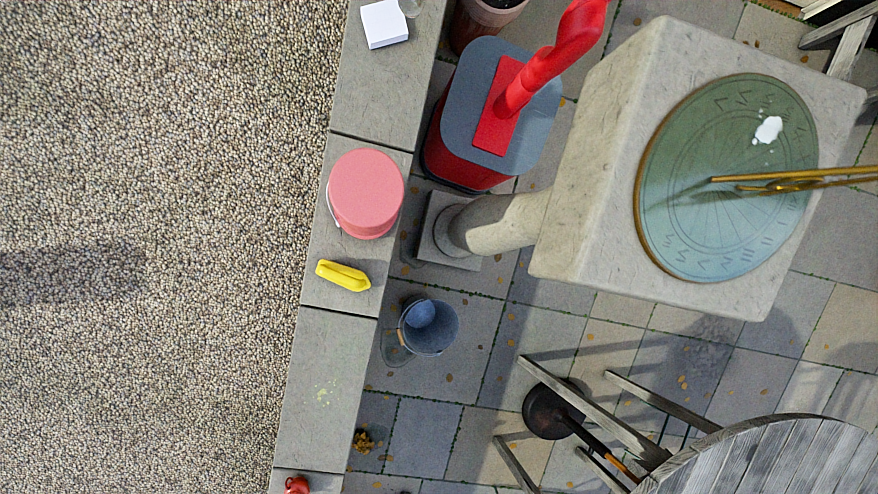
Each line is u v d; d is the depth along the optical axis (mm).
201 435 1119
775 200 275
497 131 806
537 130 826
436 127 852
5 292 956
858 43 1005
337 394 645
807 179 228
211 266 1004
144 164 925
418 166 1102
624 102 259
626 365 1363
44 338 995
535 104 812
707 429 945
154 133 911
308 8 888
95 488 1118
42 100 867
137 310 1008
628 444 748
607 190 264
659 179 260
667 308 1326
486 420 1346
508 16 807
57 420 1053
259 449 1154
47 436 1061
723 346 1397
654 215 266
